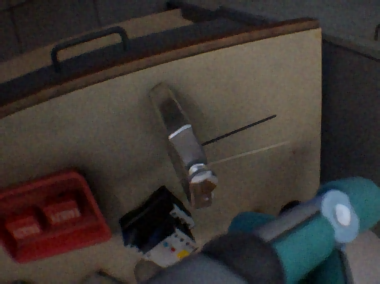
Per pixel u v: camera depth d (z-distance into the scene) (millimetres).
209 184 236
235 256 57
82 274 346
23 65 673
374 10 858
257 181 445
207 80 336
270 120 408
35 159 259
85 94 268
